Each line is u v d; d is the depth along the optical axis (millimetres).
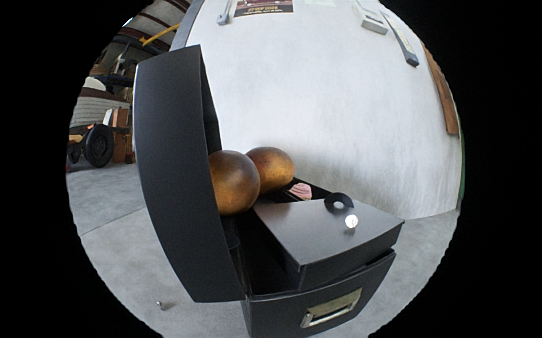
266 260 546
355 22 674
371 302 270
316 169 849
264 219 266
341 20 695
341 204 337
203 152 124
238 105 887
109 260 300
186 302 295
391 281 326
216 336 197
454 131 495
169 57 106
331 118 806
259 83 853
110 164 2233
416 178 729
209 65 892
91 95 2110
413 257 396
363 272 187
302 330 190
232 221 366
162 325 162
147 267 382
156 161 117
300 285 161
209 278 138
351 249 176
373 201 805
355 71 744
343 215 280
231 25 834
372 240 191
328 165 836
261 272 478
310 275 161
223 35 852
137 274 325
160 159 117
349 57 737
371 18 537
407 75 657
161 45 6413
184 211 126
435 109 625
